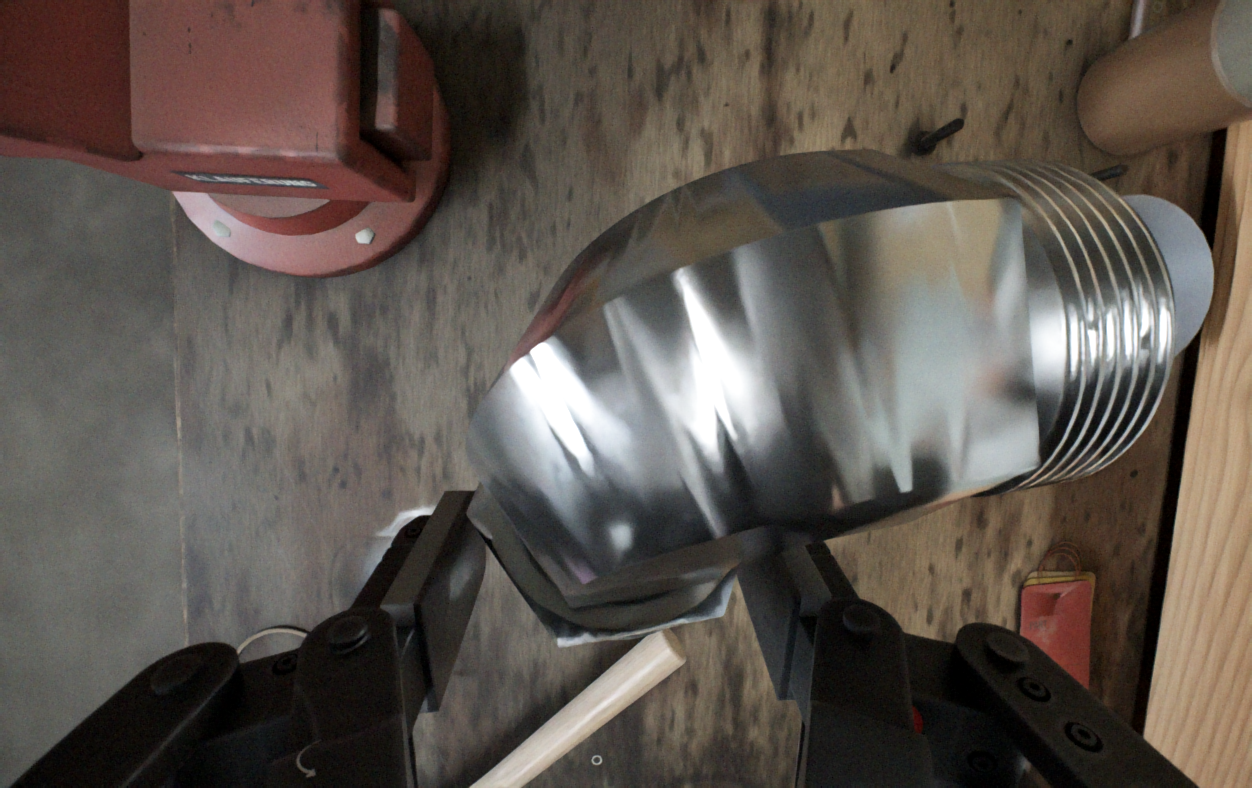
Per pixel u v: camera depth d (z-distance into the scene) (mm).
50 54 203
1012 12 385
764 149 383
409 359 380
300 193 303
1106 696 442
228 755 64
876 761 53
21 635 1280
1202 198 407
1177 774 57
